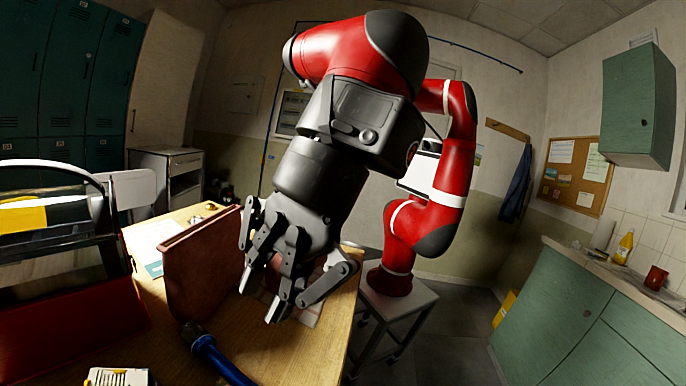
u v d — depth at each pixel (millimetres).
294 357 254
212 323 267
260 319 316
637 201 377
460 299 1509
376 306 640
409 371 798
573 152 931
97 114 672
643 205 337
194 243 246
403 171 145
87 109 594
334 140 147
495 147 1485
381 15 141
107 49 567
